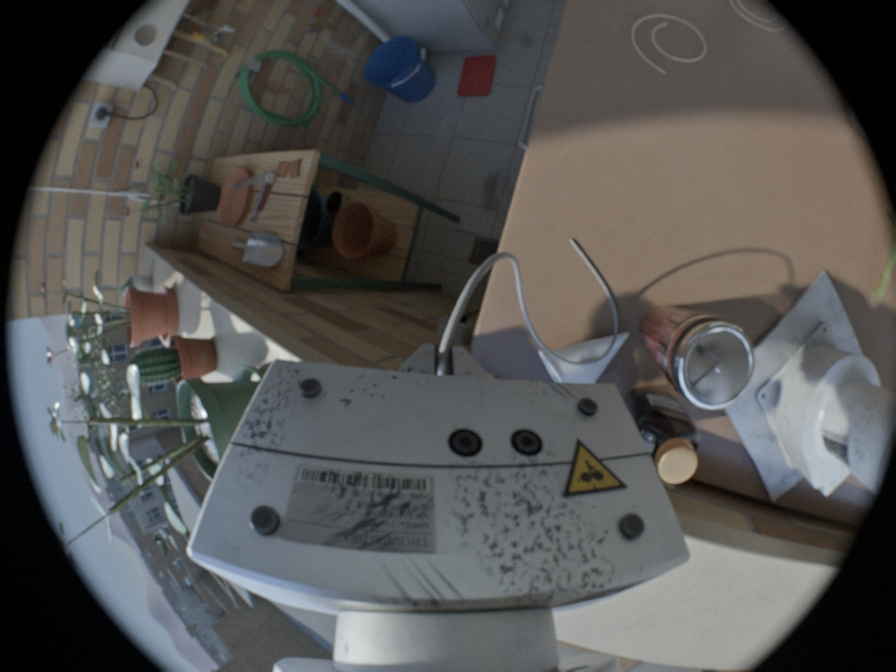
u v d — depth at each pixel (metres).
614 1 0.250
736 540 0.185
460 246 1.321
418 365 0.125
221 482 0.050
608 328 0.325
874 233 0.149
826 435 0.148
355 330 0.579
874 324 0.163
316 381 0.077
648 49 0.252
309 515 0.050
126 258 0.643
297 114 1.024
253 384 0.363
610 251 0.315
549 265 0.345
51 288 0.408
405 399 0.079
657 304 0.300
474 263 1.297
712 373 0.147
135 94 0.444
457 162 1.284
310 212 1.194
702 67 0.227
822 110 0.156
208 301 0.457
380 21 0.939
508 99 1.155
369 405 0.076
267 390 0.073
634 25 0.248
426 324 0.759
